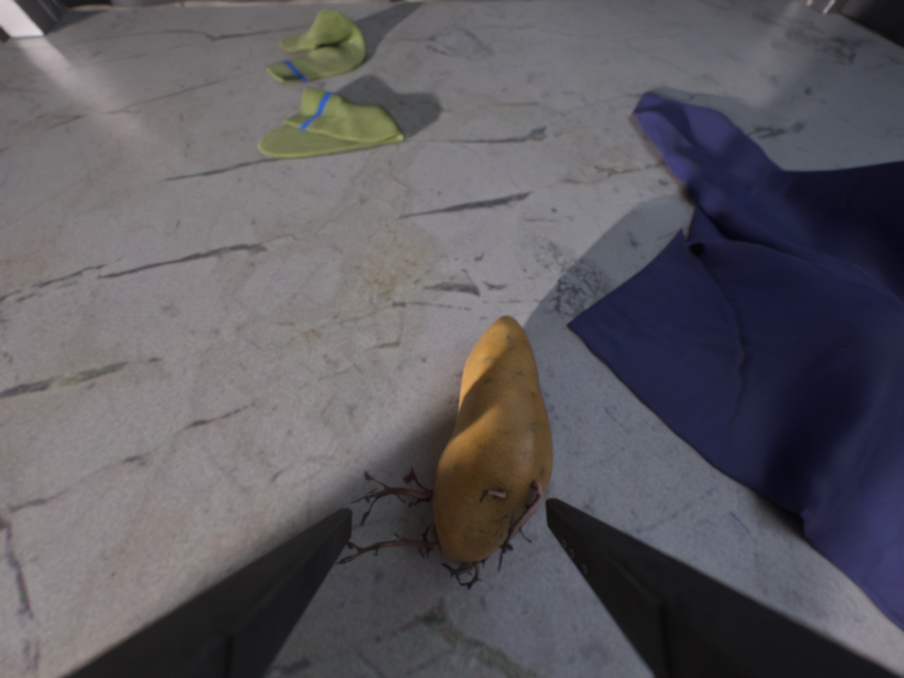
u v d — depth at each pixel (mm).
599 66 404
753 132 347
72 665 126
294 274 224
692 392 193
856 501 160
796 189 270
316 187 268
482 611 141
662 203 281
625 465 174
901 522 156
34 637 129
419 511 158
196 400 179
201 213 247
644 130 327
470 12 467
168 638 51
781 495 158
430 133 314
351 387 187
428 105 338
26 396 175
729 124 321
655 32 467
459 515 124
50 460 160
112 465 161
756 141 338
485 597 143
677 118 344
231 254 229
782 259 206
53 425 168
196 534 149
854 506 160
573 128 331
